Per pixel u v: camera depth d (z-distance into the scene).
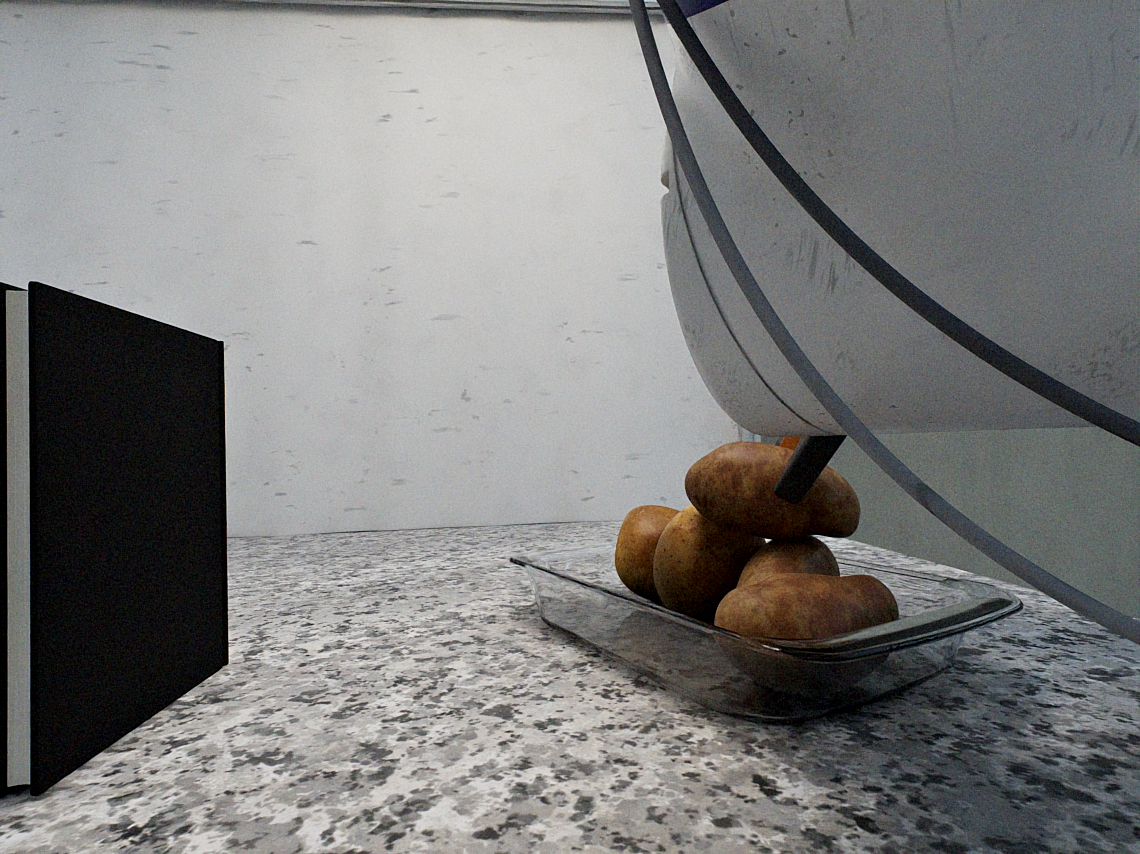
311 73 1.048
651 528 0.486
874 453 0.138
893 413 0.208
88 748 0.274
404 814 0.225
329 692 0.342
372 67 1.058
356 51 1.059
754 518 0.386
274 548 0.876
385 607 0.524
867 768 0.246
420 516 1.041
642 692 0.328
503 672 0.364
